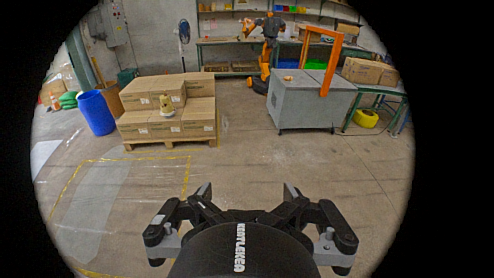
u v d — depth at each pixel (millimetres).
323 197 1566
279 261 54
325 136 2273
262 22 2651
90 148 2220
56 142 2357
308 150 2070
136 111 2139
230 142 2227
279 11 3293
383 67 1815
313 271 57
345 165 1861
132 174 1853
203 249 63
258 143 2196
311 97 1912
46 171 1895
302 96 1903
